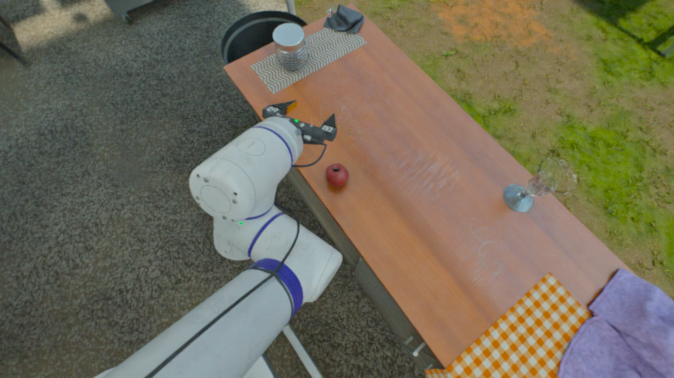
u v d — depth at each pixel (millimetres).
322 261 472
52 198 1746
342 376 1430
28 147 1870
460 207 840
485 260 785
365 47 1063
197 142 1902
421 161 893
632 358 686
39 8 2333
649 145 1947
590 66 2196
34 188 1768
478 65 2183
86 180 1792
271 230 487
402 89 994
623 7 2441
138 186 1783
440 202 845
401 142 917
